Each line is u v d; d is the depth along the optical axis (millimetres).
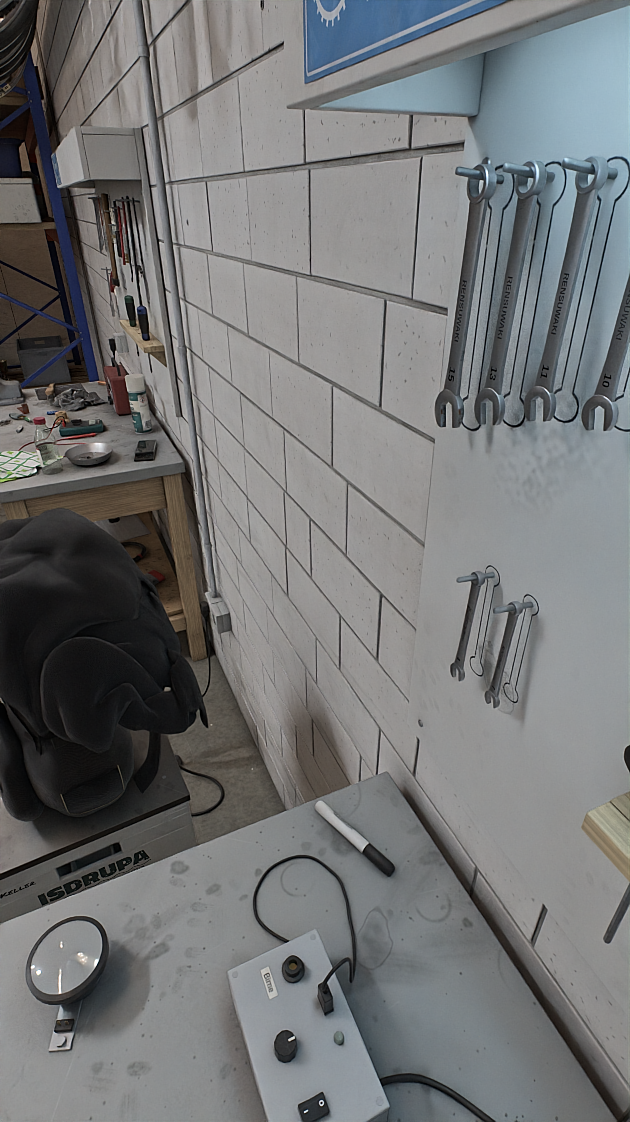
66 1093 561
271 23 724
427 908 705
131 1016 614
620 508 384
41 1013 617
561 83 354
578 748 474
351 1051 535
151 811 1121
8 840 1069
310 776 1402
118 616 916
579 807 489
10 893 1056
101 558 934
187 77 1071
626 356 355
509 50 383
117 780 1045
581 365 387
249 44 797
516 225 384
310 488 965
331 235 707
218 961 658
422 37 250
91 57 1950
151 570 2515
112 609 909
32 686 853
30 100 3289
